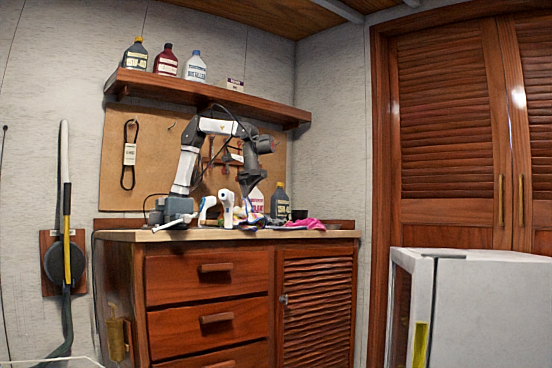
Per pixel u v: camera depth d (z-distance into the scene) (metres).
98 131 1.377
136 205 1.540
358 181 1.895
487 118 1.488
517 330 0.789
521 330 0.788
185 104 1.649
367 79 1.802
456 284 0.794
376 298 1.852
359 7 1.672
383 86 1.757
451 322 0.802
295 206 2.212
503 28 1.336
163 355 1.143
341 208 1.982
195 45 1.650
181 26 1.572
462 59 1.511
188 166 1.456
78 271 1.300
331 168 2.010
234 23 1.794
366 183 1.863
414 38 1.666
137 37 1.330
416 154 1.745
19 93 1.080
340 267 1.768
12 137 1.098
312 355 1.660
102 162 1.400
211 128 1.407
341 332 1.809
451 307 0.799
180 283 1.176
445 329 0.805
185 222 1.092
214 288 1.273
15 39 1.000
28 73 1.089
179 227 1.186
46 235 1.251
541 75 1.271
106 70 1.349
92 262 1.347
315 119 2.065
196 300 1.225
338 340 1.790
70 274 1.272
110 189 1.442
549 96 1.262
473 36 1.461
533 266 0.772
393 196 1.850
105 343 1.392
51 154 1.238
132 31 1.394
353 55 1.846
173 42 1.560
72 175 1.320
